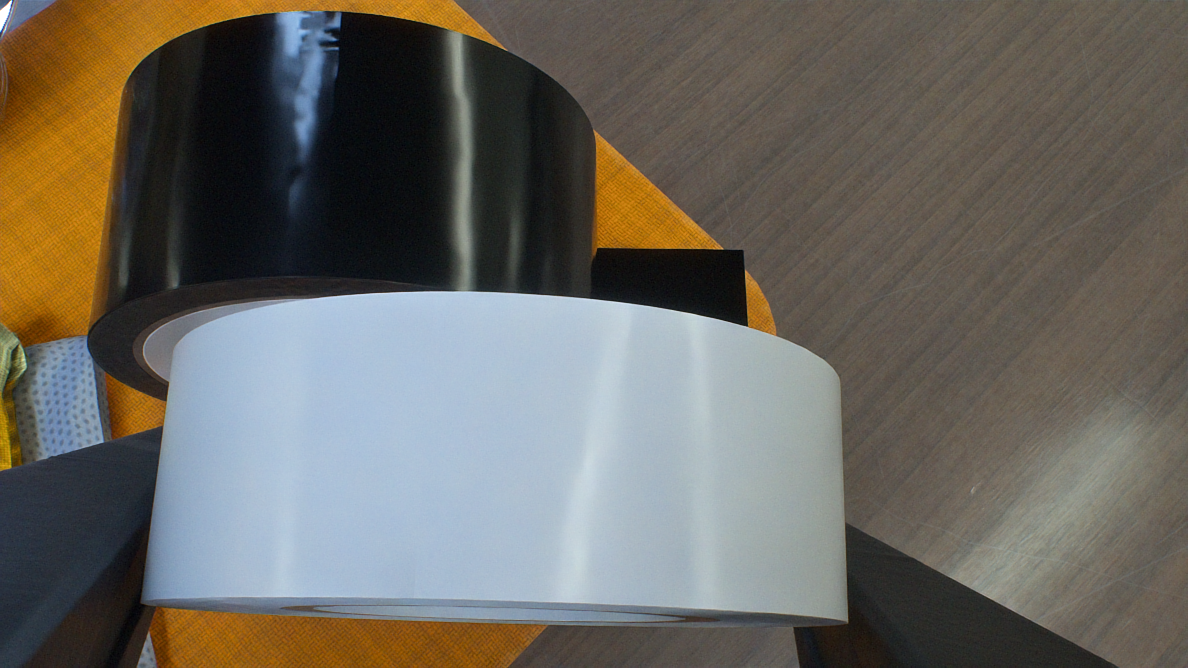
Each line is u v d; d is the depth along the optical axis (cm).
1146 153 30.6
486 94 19.5
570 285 20.1
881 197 29.6
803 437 8.0
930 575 10.4
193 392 8.0
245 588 7.1
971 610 9.7
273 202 17.8
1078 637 26.2
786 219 29.2
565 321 7.2
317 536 6.9
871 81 30.7
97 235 27.5
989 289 28.9
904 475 27.2
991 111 30.7
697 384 7.4
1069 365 28.4
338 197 17.8
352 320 7.2
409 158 18.3
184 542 7.6
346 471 7.0
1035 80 31.1
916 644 8.7
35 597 7.1
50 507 8.5
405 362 7.1
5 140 28.1
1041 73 31.2
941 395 27.9
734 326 7.7
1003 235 29.5
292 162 18.0
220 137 18.4
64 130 28.3
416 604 7.5
